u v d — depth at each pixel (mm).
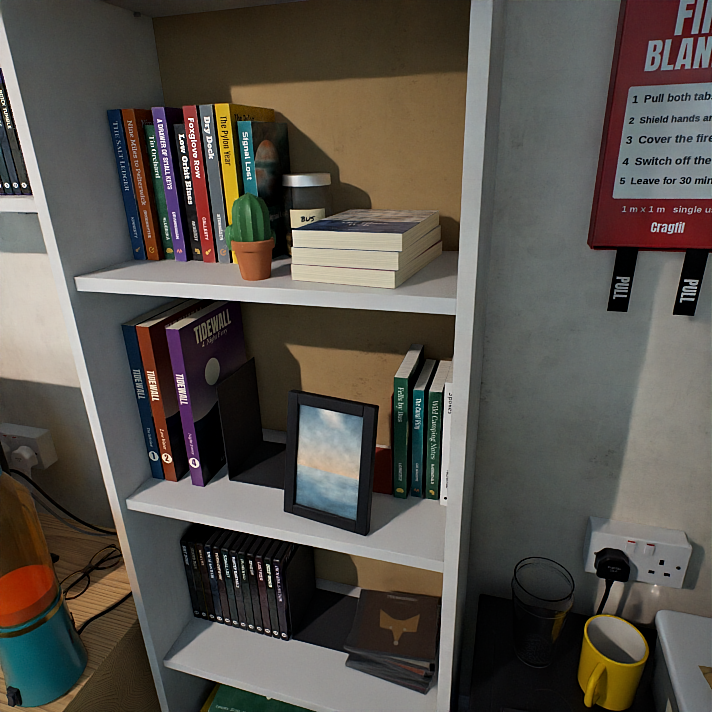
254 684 861
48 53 594
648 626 918
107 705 837
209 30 734
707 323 713
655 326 734
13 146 745
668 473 806
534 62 661
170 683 939
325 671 879
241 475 826
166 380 769
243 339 884
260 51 724
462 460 572
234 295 594
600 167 659
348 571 1039
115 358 738
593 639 769
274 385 925
